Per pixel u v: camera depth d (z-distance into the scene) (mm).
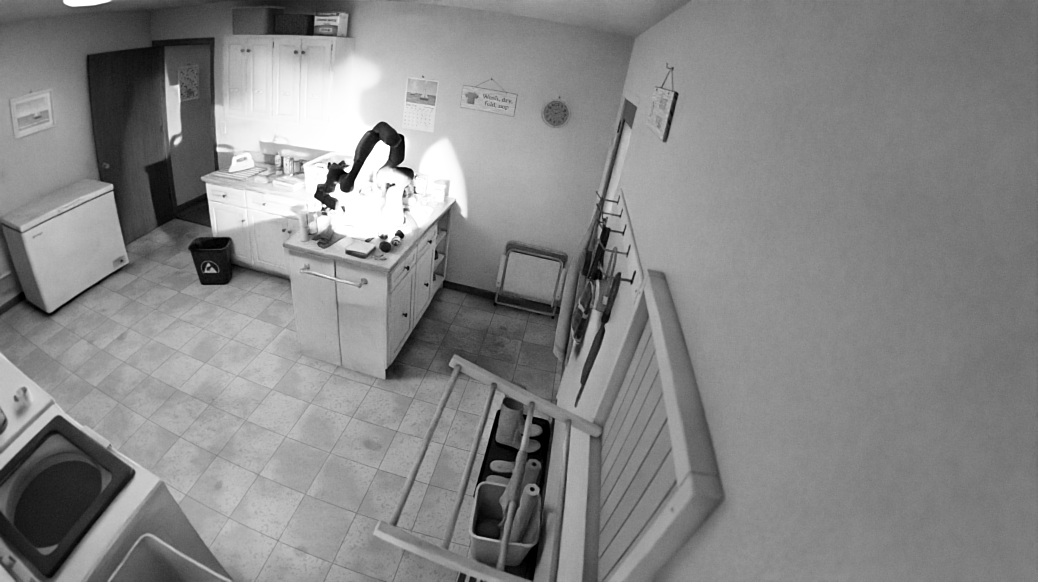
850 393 300
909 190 267
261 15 2761
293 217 3221
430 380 2932
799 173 456
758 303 508
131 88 3066
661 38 1658
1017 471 128
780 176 505
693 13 1129
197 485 1794
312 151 3579
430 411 2683
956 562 145
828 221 383
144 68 3144
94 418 1858
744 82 673
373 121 3384
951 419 189
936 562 159
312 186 3297
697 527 489
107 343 2390
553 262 3698
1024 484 120
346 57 3042
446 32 2978
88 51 2506
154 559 873
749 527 385
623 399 1066
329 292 2572
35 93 2087
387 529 688
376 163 3557
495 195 3549
